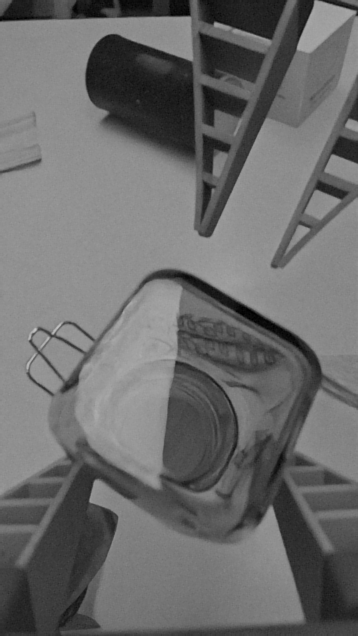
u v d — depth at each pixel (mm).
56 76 700
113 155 589
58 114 646
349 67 656
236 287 466
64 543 107
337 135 112
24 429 402
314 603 89
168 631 62
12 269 500
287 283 464
